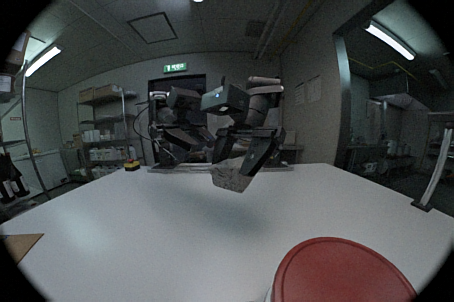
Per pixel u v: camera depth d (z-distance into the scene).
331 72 0.723
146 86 1.538
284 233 0.204
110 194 0.329
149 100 0.281
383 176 1.606
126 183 0.431
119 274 0.096
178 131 0.227
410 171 1.540
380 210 0.195
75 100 1.453
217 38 1.151
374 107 1.711
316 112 1.017
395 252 0.081
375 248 0.109
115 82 1.466
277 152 0.571
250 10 0.693
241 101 0.149
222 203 0.326
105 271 0.092
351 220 0.197
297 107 1.333
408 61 0.615
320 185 0.396
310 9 0.560
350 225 0.184
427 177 1.065
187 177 0.524
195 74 1.532
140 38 0.919
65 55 0.642
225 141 0.227
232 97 0.137
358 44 0.806
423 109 1.150
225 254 0.165
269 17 0.699
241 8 0.673
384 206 0.203
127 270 0.107
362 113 1.747
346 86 0.671
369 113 1.747
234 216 0.269
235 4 0.625
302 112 1.247
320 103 0.942
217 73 1.548
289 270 0.068
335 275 0.053
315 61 0.857
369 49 0.804
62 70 0.856
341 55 0.600
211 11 0.706
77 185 1.469
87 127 1.627
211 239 0.199
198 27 0.925
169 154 0.594
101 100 1.361
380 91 1.376
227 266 0.141
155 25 0.778
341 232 0.173
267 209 0.291
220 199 0.348
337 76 0.679
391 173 1.663
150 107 0.285
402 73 0.908
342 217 0.215
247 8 0.670
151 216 0.253
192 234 0.210
